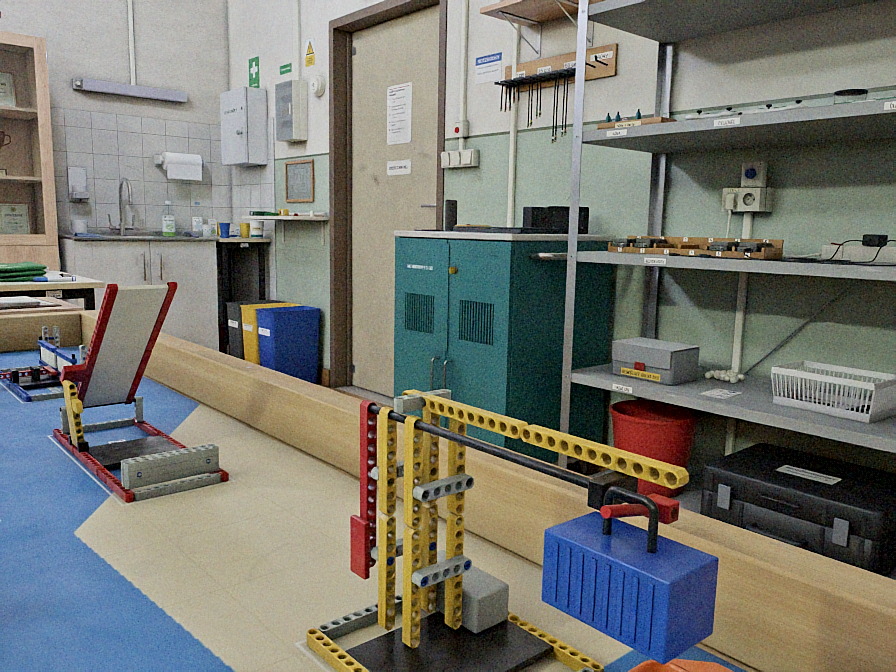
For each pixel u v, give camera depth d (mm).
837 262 1773
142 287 706
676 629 249
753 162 2208
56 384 1091
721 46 2337
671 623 246
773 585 406
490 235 2390
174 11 4725
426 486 402
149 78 4678
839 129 1844
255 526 602
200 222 4857
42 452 781
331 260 4198
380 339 4099
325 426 762
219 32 4930
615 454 315
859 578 394
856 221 2078
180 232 4900
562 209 2668
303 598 488
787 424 1805
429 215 3683
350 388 4291
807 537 1844
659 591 245
